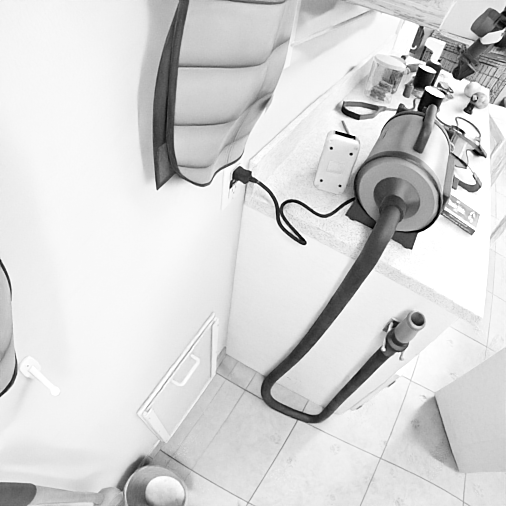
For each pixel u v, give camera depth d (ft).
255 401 4.586
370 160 2.145
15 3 0.643
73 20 0.752
